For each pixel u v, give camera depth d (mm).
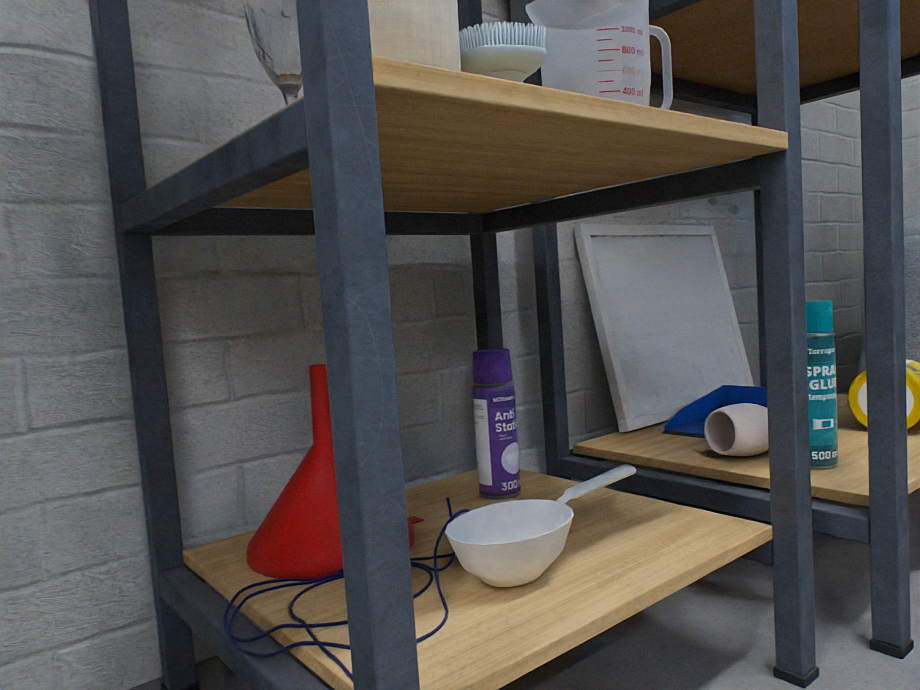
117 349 835
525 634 563
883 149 761
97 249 819
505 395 922
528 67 639
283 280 966
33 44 775
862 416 1168
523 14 1156
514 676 525
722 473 1000
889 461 788
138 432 801
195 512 896
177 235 832
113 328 832
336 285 401
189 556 798
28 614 782
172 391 876
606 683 792
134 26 840
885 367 781
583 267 1319
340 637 579
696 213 1591
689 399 1413
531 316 1268
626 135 590
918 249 1664
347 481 415
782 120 713
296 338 979
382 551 414
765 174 732
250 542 775
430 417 1129
